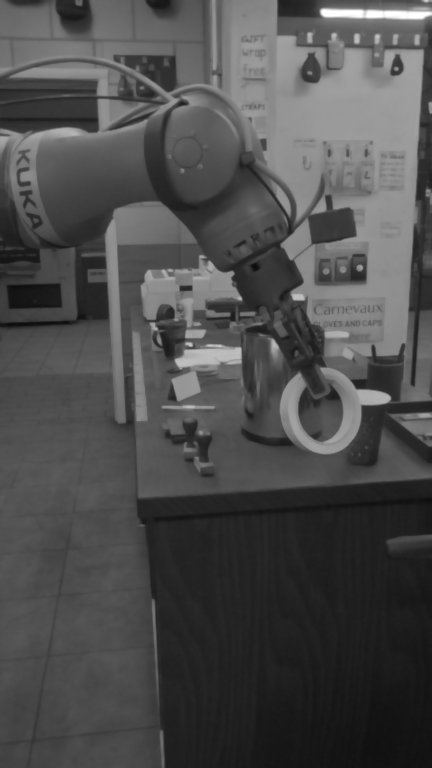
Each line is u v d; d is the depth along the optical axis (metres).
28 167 0.734
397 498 1.012
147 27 3.658
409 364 5.677
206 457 1.037
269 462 1.080
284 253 0.739
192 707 1.083
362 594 1.071
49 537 2.746
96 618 2.195
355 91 3.489
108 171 0.692
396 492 1.009
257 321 2.437
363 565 1.057
